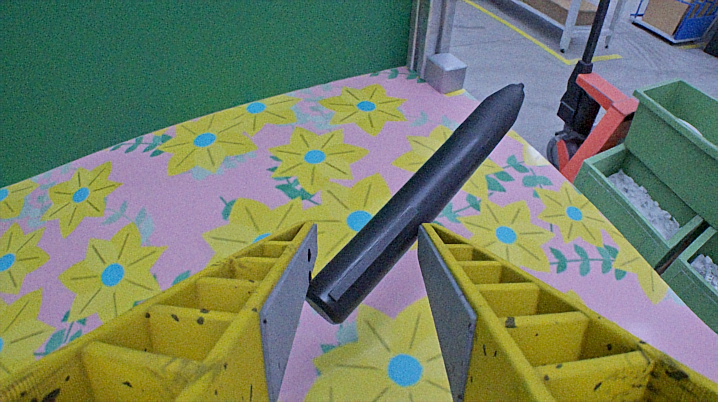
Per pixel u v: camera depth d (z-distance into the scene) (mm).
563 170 1382
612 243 242
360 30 343
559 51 2595
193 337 56
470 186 276
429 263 102
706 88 2498
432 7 323
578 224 254
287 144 302
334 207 259
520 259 233
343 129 317
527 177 285
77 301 198
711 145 878
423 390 178
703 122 1141
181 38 272
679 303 205
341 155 295
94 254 224
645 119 1083
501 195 271
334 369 185
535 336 54
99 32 233
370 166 287
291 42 321
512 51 2501
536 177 285
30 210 246
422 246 116
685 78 2592
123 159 288
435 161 138
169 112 308
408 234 125
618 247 239
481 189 274
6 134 238
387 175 281
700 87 2500
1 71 212
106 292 205
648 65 2670
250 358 54
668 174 1060
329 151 298
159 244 233
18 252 219
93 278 211
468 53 2420
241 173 279
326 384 180
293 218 252
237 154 293
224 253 231
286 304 77
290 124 320
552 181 283
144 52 263
